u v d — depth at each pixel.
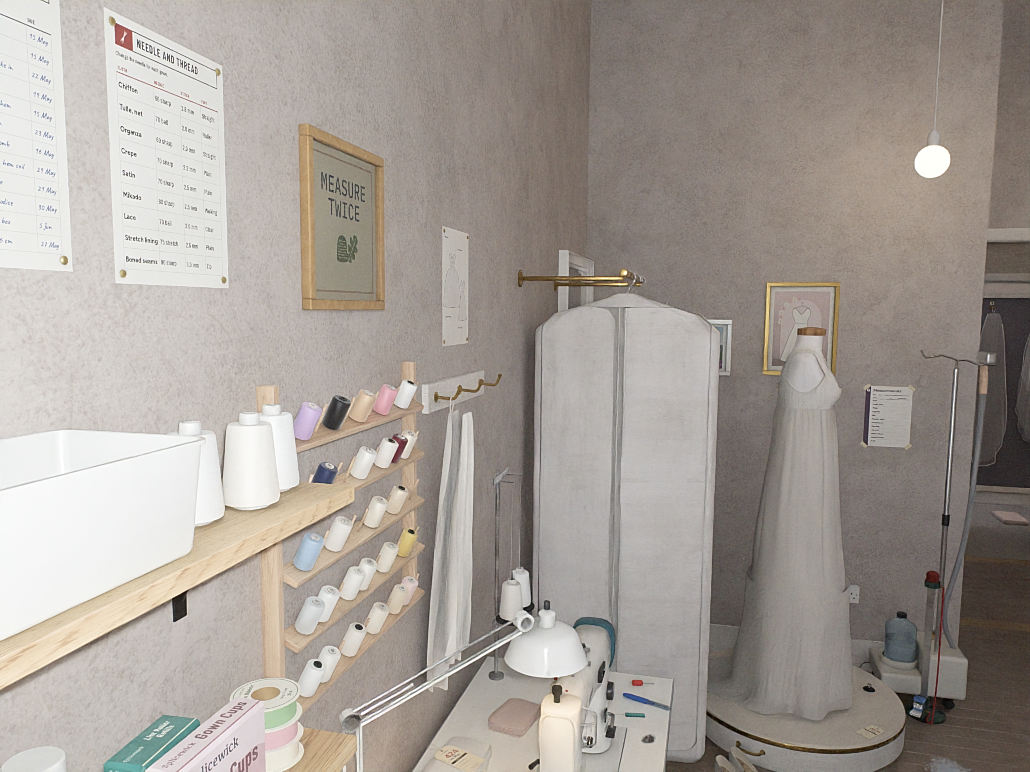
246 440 0.882
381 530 1.478
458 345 2.056
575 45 3.548
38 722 0.788
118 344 0.877
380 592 1.615
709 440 2.608
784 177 3.782
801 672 3.128
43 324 0.777
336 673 1.321
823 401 3.125
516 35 2.525
